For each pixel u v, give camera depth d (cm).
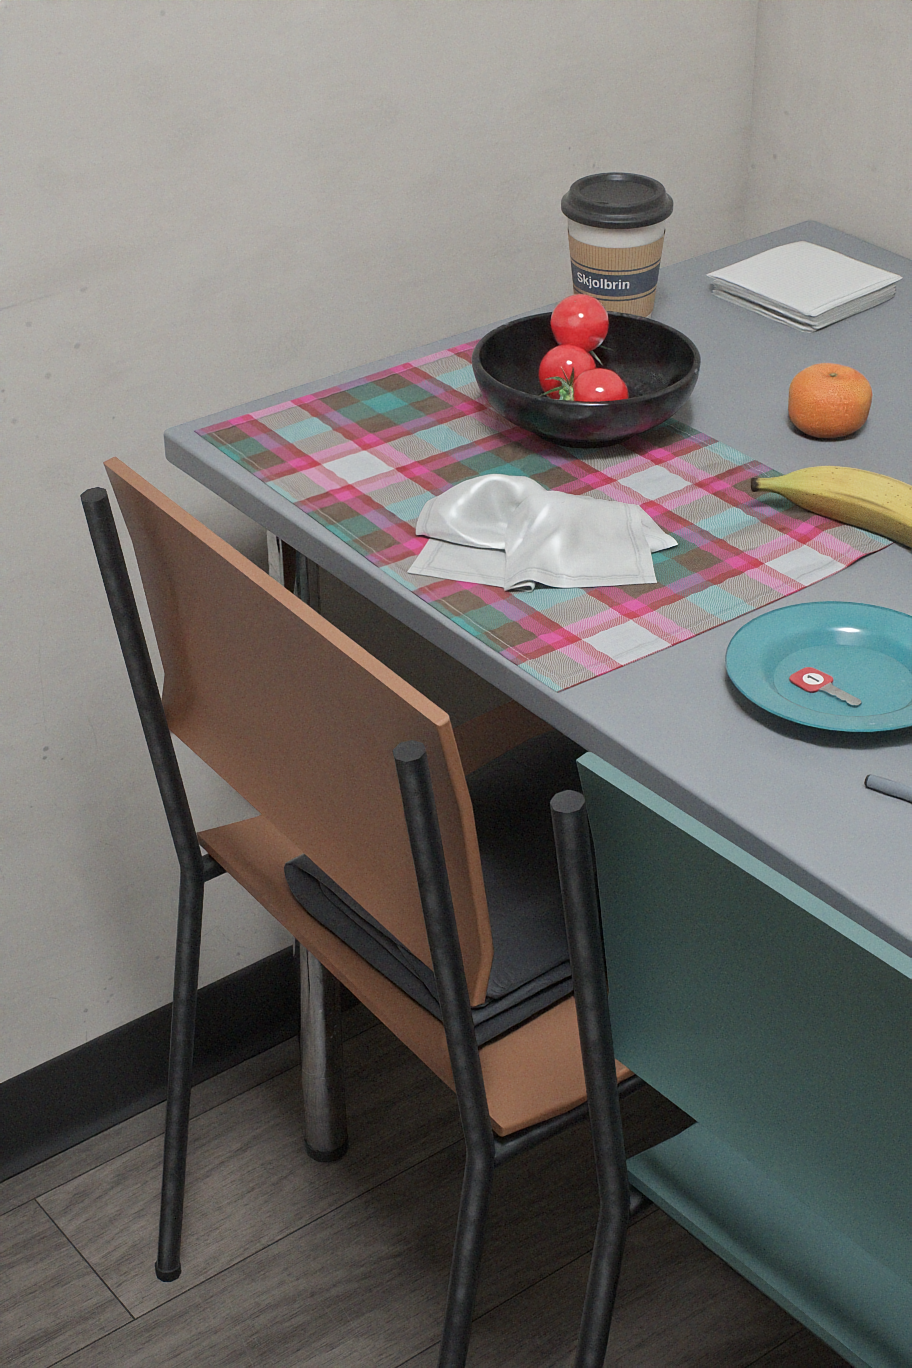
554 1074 156.8
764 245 203.2
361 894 152.6
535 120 195.2
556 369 170.3
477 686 221.9
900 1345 136.1
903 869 126.6
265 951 219.6
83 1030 209.0
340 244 188.0
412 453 169.5
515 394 164.8
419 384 179.5
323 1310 196.0
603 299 182.7
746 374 180.7
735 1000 127.5
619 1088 157.7
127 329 178.6
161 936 210.0
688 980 130.7
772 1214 145.6
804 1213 145.7
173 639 164.9
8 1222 204.9
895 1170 122.5
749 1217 145.1
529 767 180.9
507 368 174.8
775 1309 195.6
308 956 197.6
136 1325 194.8
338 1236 203.1
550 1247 201.8
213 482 169.2
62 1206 206.5
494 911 167.3
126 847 202.5
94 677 191.8
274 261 184.6
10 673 186.2
